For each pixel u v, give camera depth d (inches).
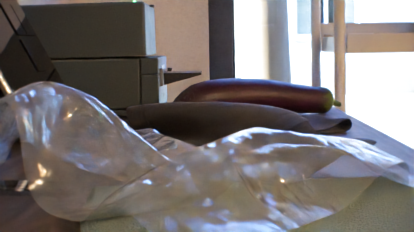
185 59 81.13
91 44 41.39
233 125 29.70
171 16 80.80
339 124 34.79
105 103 41.62
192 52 81.07
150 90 41.57
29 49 35.21
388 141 30.82
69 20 41.29
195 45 81.02
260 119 29.29
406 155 26.99
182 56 81.11
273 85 40.82
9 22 34.55
